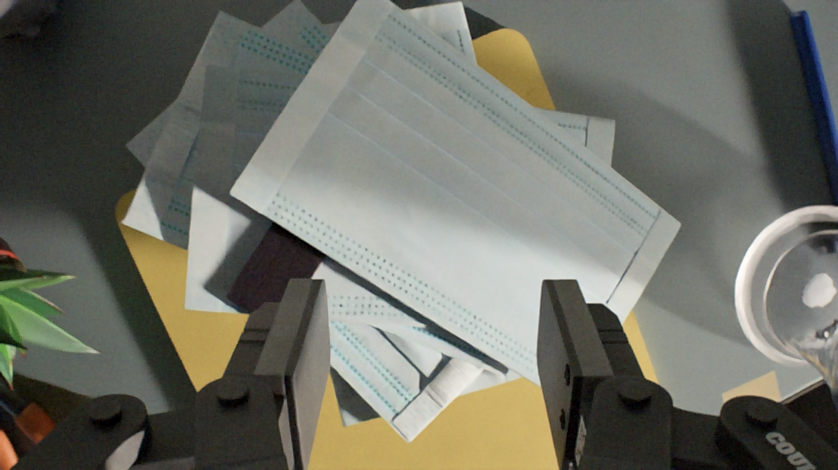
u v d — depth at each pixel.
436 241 0.289
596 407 0.102
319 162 0.276
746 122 0.339
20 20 0.290
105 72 0.329
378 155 0.281
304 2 0.327
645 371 0.350
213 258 0.280
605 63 0.334
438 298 0.294
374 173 0.281
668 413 0.100
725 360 0.354
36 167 0.334
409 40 0.279
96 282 0.342
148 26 0.327
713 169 0.341
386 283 0.288
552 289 0.138
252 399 0.105
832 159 0.333
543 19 0.331
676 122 0.338
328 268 0.289
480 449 0.353
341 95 0.275
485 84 0.288
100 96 0.331
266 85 0.277
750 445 0.092
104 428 0.098
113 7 0.325
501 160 0.292
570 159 0.300
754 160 0.341
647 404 0.102
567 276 0.307
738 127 0.339
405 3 0.328
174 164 0.279
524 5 0.330
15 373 0.348
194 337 0.343
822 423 1.210
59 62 0.328
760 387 0.356
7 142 0.332
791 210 0.345
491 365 0.311
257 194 0.272
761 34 0.333
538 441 0.353
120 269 0.342
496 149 0.292
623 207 0.310
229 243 0.281
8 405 0.340
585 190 0.304
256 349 0.127
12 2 0.274
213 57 0.287
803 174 0.342
